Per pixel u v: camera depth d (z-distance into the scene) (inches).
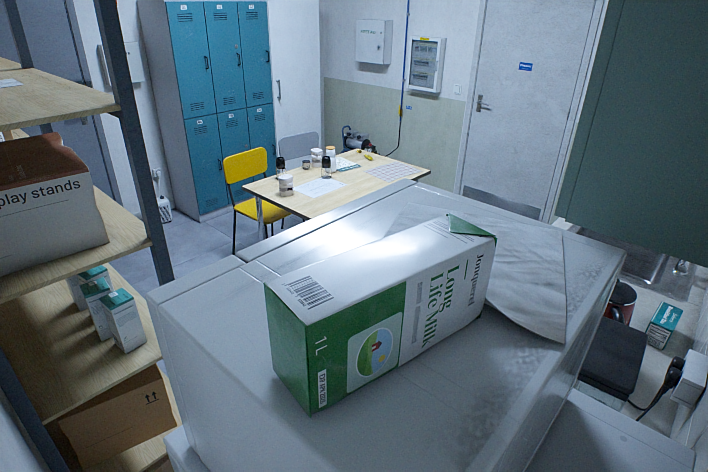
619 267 19.66
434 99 158.28
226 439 16.19
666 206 20.31
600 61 20.16
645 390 42.08
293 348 11.23
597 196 22.42
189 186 144.10
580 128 21.90
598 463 21.75
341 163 119.87
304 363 10.88
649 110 19.41
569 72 123.94
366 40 162.83
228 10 128.32
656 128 19.47
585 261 19.60
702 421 28.55
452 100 153.41
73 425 46.49
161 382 51.23
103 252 39.35
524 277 18.23
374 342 12.09
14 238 35.36
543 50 126.64
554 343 14.77
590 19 115.23
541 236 21.50
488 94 143.52
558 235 21.63
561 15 119.82
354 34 172.45
